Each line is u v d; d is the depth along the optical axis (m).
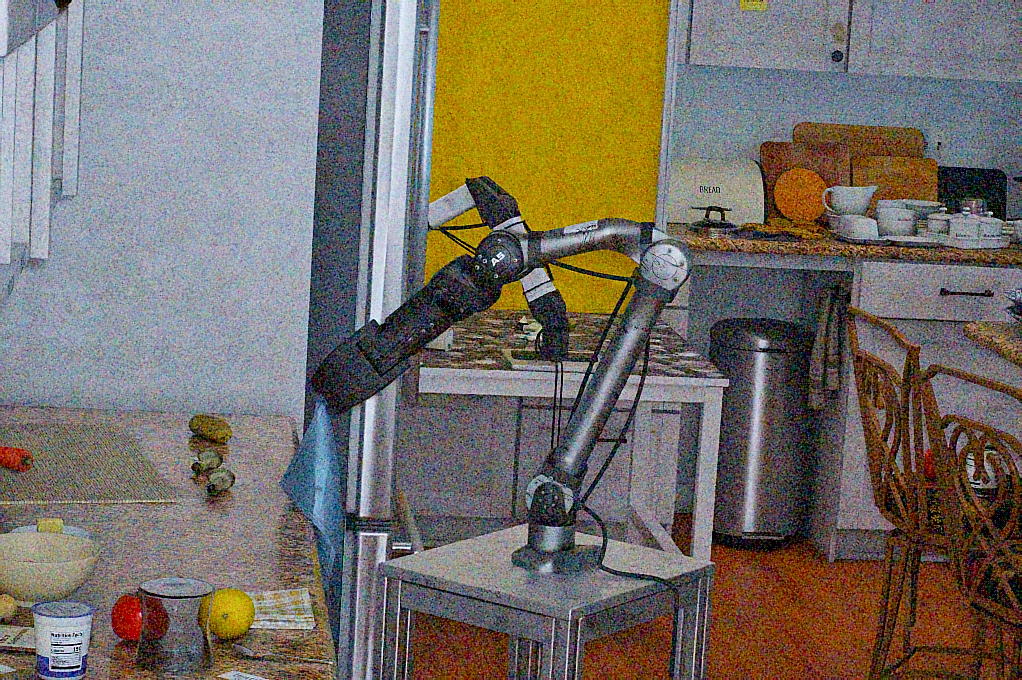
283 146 4.181
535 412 7.116
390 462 4.331
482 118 6.781
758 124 7.692
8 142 2.423
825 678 6.166
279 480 3.767
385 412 4.316
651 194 6.867
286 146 4.182
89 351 4.199
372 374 3.526
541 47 6.766
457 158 6.785
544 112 6.799
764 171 7.637
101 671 2.781
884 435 5.389
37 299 4.175
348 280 4.272
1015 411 7.287
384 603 3.497
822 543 7.407
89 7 4.109
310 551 3.362
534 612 3.362
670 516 7.210
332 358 3.536
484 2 6.730
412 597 3.470
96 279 4.181
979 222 7.235
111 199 4.163
